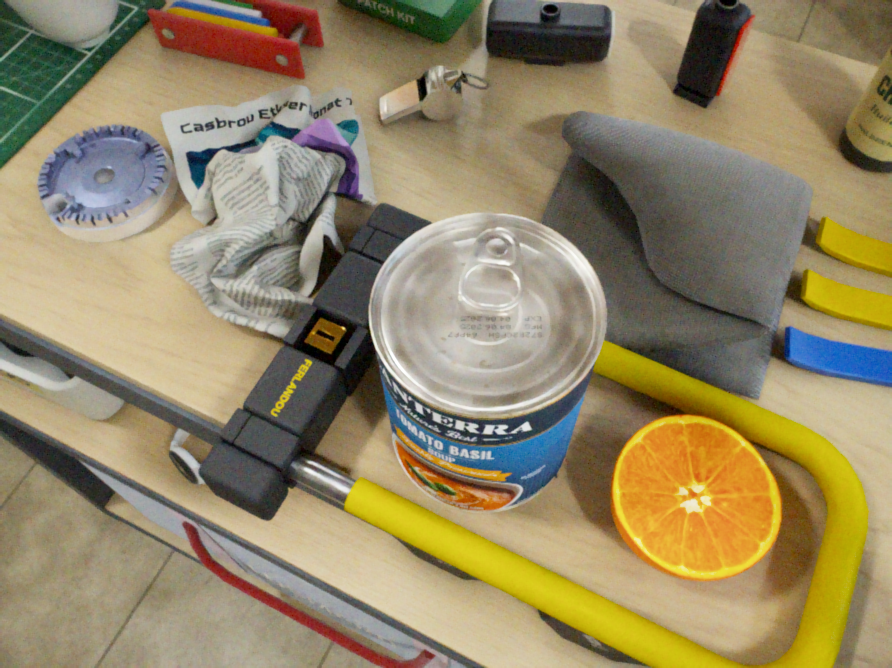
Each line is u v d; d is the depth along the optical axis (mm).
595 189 456
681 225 397
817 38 1867
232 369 407
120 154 465
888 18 1898
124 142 472
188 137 463
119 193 450
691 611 345
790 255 380
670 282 403
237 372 407
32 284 435
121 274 438
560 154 477
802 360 396
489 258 305
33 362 826
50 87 507
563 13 492
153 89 509
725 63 463
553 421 294
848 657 335
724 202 392
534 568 337
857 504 351
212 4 509
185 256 403
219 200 426
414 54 521
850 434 385
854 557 340
